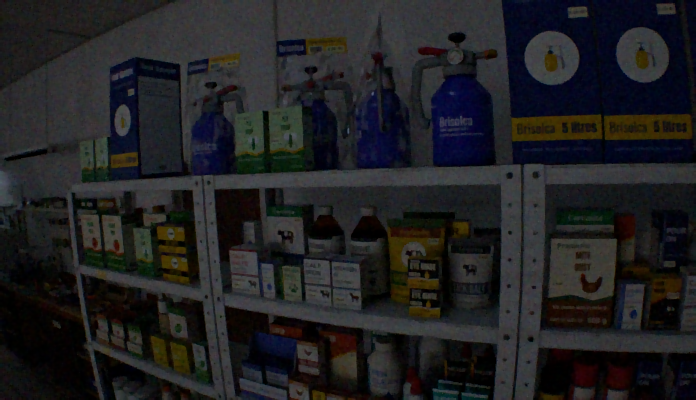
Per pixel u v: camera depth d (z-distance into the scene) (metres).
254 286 1.057
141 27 3.281
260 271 1.035
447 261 0.962
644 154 0.641
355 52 2.413
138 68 1.226
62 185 4.116
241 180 1.010
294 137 0.972
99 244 1.375
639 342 0.637
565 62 0.690
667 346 0.612
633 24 0.625
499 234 0.989
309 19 2.531
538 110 0.720
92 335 1.492
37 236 4.560
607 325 0.689
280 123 0.984
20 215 4.770
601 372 0.758
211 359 1.125
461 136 0.795
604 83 0.663
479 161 0.796
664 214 0.674
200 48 2.972
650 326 0.646
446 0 2.135
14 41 3.291
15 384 3.394
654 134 0.629
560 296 0.724
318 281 0.965
